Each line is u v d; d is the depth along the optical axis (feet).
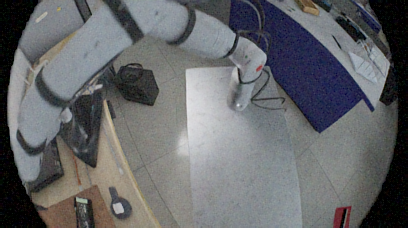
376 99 2.125
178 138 4.494
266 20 4.126
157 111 4.853
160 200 3.751
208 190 2.037
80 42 0.520
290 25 3.501
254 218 1.838
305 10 3.183
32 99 0.484
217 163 2.198
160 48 6.009
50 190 1.389
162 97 5.060
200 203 1.959
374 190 3.259
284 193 1.967
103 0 0.494
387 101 4.599
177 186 3.928
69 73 0.551
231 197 1.987
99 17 0.516
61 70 0.523
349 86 2.725
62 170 1.518
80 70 0.582
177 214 3.598
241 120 2.470
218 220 1.849
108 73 4.258
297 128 4.557
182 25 0.994
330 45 2.705
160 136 4.519
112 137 1.767
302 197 3.642
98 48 0.584
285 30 3.739
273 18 3.861
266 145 2.292
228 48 1.254
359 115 4.675
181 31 1.015
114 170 1.598
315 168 3.979
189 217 3.566
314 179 3.837
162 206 3.681
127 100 5.032
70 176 1.519
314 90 3.817
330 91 3.321
